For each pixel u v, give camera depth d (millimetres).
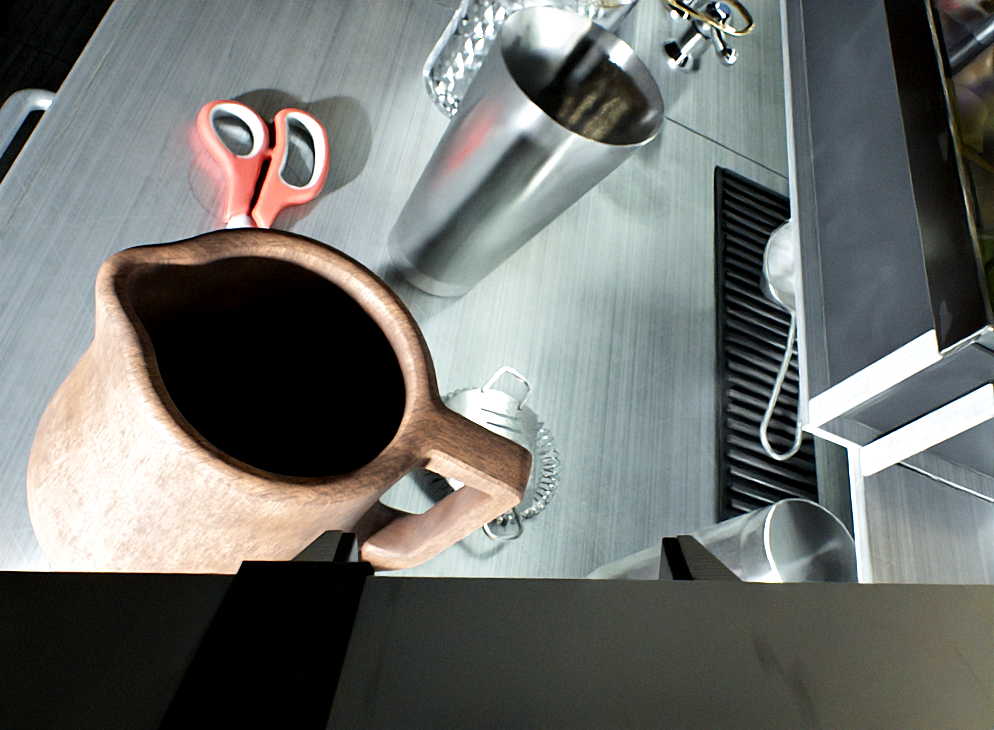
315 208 595
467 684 67
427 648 71
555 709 65
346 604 74
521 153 485
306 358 413
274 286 371
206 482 302
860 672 69
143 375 300
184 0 627
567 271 671
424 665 69
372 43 690
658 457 628
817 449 702
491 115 484
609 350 653
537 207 520
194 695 64
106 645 70
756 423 681
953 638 73
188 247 328
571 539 566
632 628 73
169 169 560
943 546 370
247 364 435
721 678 68
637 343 669
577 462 595
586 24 519
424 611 75
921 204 361
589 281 676
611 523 585
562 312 650
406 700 65
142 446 307
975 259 326
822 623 74
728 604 76
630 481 607
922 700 66
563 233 687
